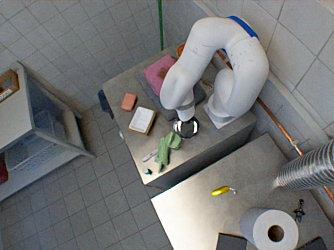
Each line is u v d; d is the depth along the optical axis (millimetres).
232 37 450
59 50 1492
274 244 486
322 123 564
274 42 591
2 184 1841
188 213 767
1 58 1295
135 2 1468
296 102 614
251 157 799
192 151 854
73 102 2036
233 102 542
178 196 798
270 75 666
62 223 1809
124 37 1691
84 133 2127
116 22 1535
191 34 460
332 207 696
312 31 440
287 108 644
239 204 744
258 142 815
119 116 988
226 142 910
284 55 580
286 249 475
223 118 818
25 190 2013
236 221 724
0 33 1159
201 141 863
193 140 871
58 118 1994
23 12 1139
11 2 1051
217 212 748
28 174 1823
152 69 904
